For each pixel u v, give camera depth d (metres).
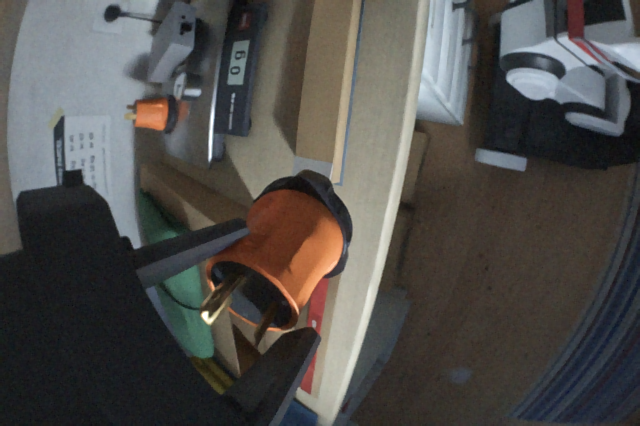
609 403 0.460
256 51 0.280
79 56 0.276
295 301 0.094
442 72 0.350
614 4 0.139
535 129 0.664
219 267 0.098
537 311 0.822
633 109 0.347
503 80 0.680
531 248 0.838
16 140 0.189
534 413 0.766
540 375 0.786
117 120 0.404
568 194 0.736
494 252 0.928
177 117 0.366
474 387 0.992
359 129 0.234
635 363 0.428
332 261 0.135
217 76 0.293
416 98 0.220
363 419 1.473
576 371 0.664
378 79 0.216
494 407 0.918
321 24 0.217
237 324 0.422
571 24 0.206
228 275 0.097
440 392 1.106
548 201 0.787
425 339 1.137
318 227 0.126
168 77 0.336
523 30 0.315
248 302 0.103
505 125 0.686
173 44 0.260
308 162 0.244
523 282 0.861
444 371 1.088
